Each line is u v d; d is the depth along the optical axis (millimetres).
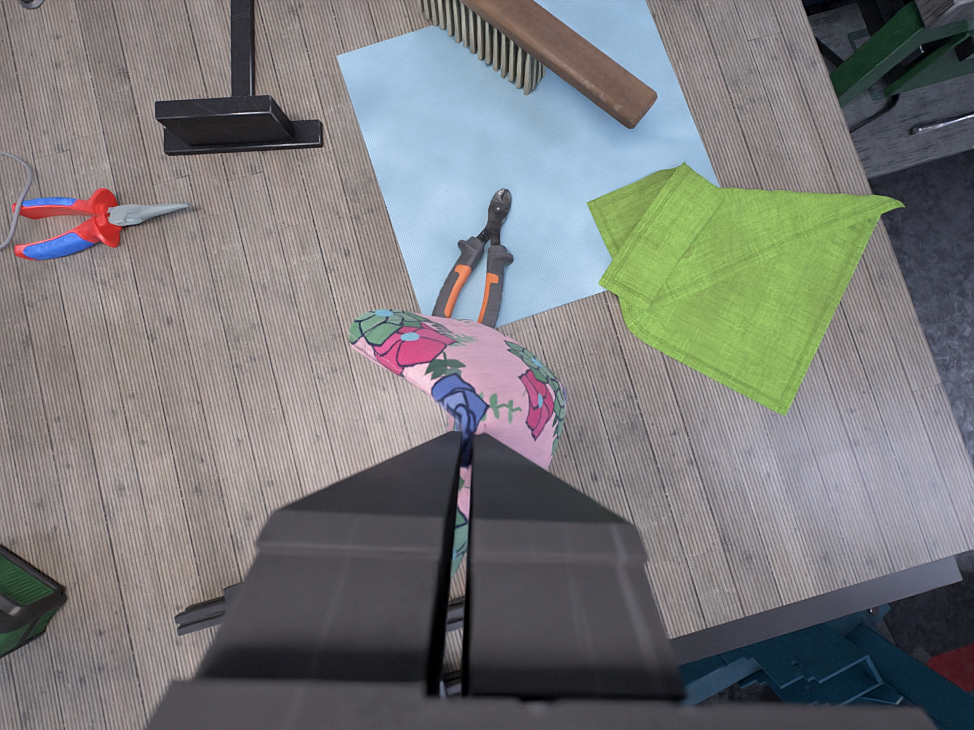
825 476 386
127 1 426
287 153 412
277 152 413
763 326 396
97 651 375
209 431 391
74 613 378
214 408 392
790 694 971
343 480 67
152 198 409
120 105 417
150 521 384
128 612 378
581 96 413
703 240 399
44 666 374
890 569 379
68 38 423
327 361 396
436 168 407
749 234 401
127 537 383
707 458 388
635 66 415
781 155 411
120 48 422
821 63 419
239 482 387
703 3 425
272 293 401
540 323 398
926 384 393
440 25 412
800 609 380
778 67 419
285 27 423
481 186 406
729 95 417
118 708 371
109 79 419
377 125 411
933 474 386
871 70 546
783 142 412
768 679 1030
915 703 851
